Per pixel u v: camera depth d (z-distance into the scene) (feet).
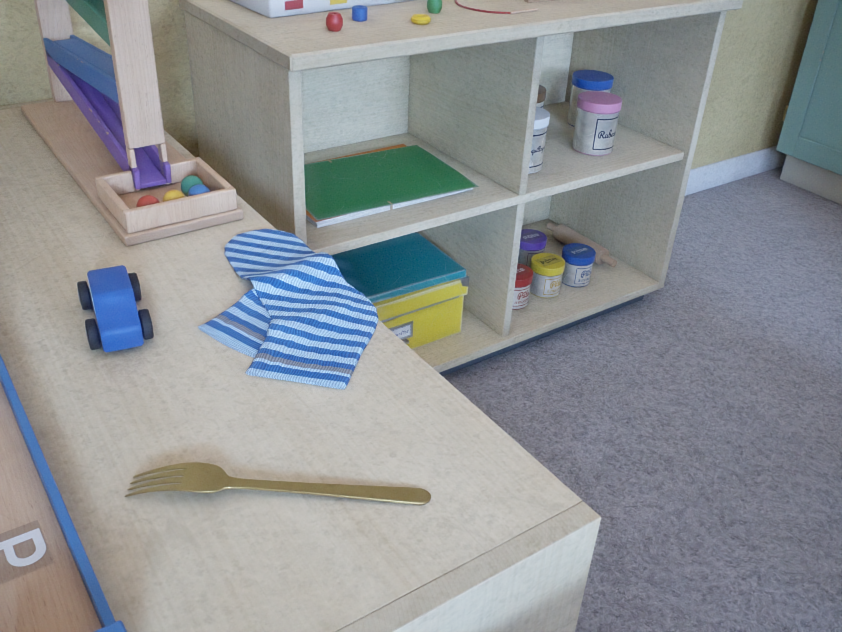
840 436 4.716
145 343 2.299
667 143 5.351
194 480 1.804
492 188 4.643
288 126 3.541
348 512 1.800
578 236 6.022
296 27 3.657
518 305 5.340
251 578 1.640
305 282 2.546
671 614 3.639
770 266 6.414
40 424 1.997
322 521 1.775
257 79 3.673
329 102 4.905
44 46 3.668
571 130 5.496
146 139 2.959
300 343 2.304
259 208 4.077
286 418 2.056
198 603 1.585
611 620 3.600
